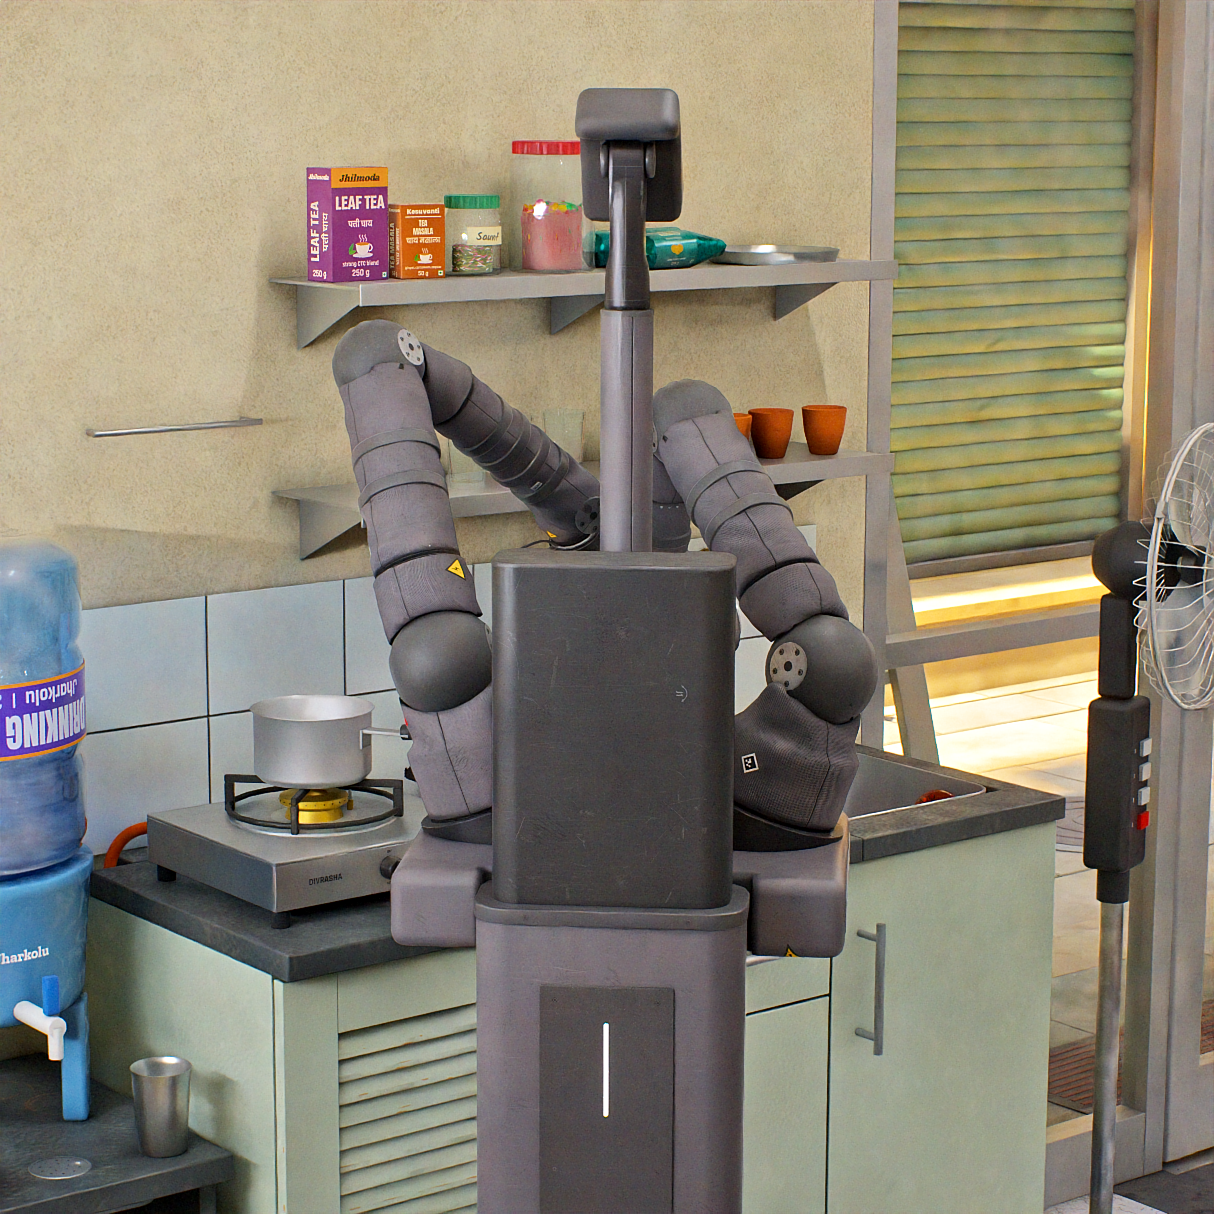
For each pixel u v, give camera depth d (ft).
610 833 9.351
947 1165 12.788
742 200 13.413
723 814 9.344
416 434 10.378
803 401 13.809
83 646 11.631
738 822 9.957
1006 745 29.197
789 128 13.526
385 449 10.342
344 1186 10.831
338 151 12.062
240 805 11.518
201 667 11.976
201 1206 10.777
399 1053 10.918
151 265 11.606
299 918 10.935
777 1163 12.155
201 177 11.689
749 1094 12.003
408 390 10.454
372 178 11.755
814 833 10.021
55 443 11.456
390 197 12.248
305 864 10.792
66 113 11.290
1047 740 29.432
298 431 12.130
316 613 12.282
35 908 10.565
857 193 13.837
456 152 12.418
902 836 12.268
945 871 12.525
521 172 12.638
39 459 11.424
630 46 12.903
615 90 9.517
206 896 11.222
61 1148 10.710
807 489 13.588
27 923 10.554
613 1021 9.395
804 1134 12.228
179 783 11.988
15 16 11.104
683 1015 9.379
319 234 11.718
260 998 10.642
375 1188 10.947
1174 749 15.791
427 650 10.040
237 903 11.130
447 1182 11.121
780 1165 12.167
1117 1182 16.006
